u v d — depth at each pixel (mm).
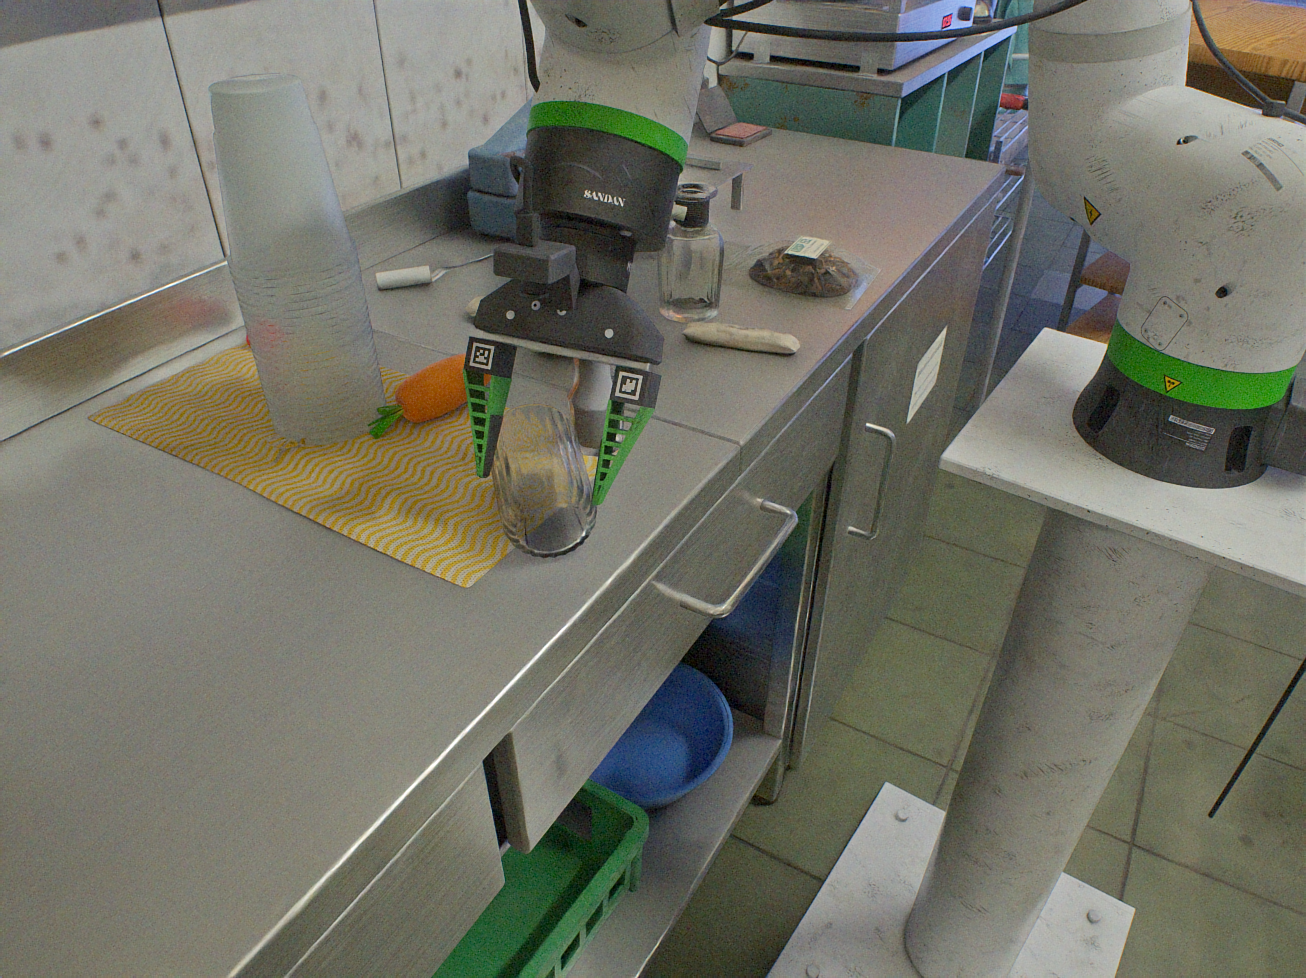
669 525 646
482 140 1141
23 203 695
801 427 859
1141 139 647
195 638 544
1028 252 3438
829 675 1384
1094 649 792
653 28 482
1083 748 862
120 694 507
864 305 946
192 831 436
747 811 1433
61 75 689
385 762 472
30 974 375
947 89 1955
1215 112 617
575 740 623
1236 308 600
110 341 782
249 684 515
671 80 533
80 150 721
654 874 1160
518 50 1145
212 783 459
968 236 1293
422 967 529
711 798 1255
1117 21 654
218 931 394
